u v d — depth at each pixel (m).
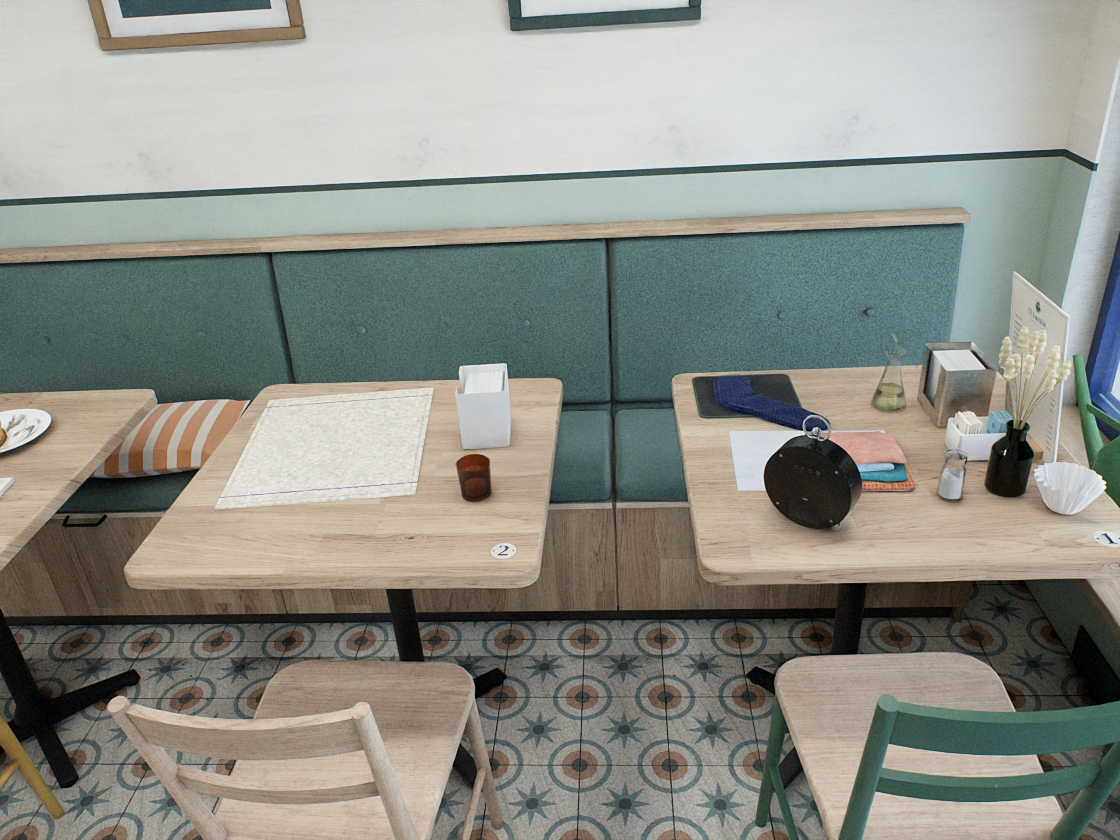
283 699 1.584
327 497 1.619
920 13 2.009
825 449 1.391
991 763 1.378
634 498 2.125
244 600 2.363
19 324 2.429
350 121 2.192
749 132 2.155
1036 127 2.114
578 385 2.408
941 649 2.217
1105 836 1.752
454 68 2.119
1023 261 2.273
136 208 2.330
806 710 1.492
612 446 2.403
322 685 1.609
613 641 2.312
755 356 2.345
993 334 2.374
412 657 1.947
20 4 2.101
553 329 2.346
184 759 2.057
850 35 2.039
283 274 2.327
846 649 1.867
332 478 1.676
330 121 2.195
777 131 2.150
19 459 1.821
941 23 2.017
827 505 1.414
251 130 2.216
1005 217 2.221
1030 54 2.038
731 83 2.103
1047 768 1.896
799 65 2.075
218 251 2.302
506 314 2.336
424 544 1.482
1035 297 1.515
